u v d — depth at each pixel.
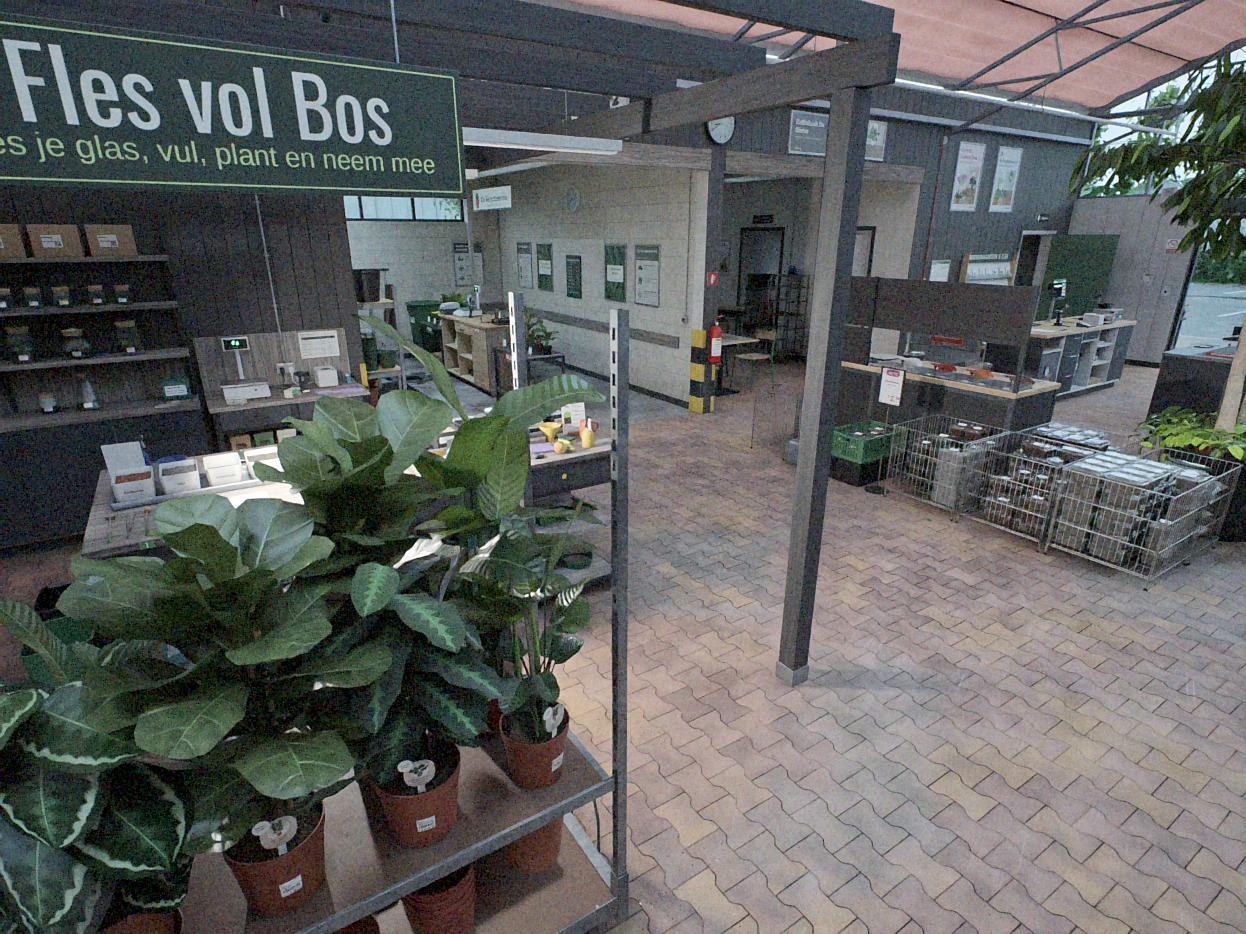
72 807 1.097
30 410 4.644
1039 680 3.264
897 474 5.991
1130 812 2.520
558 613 1.719
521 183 10.915
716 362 7.748
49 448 4.416
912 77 8.420
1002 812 2.521
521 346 1.878
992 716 3.022
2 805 1.056
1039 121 10.121
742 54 2.841
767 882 2.250
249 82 1.461
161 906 1.213
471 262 9.981
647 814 2.514
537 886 2.021
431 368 1.750
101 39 1.316
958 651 3.491
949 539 4.767
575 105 3.815
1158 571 4.101
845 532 4.880
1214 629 3.682
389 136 1.640
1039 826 2.462
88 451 4.534
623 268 8.911
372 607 1.289
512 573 1.592
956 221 9.713
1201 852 2.358
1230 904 2.175
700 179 7.292
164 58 1.374
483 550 1.759
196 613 1.227
